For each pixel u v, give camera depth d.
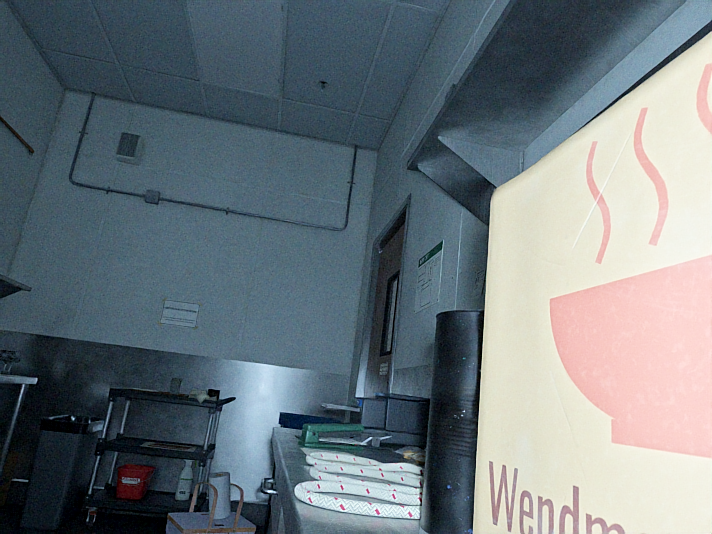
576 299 0.229
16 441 3.541
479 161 1.530
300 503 0.516
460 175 1.746
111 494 3.372
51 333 3.744
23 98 3.609
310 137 4.463
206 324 3.950
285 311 4.080
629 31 1.043
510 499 0.253
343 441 1.210
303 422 3.569
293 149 4.424
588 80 1.204
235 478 3.726
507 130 1.454
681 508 0.160
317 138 4.465
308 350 4.039
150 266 3.980
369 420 1.366
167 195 4.136
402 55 3.287
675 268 0.178
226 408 3.828
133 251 3.984
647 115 0.205
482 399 0.295
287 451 0.948
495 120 1.413
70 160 4.067
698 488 0.155
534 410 0.246
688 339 0.168
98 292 3.868
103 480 3.577
